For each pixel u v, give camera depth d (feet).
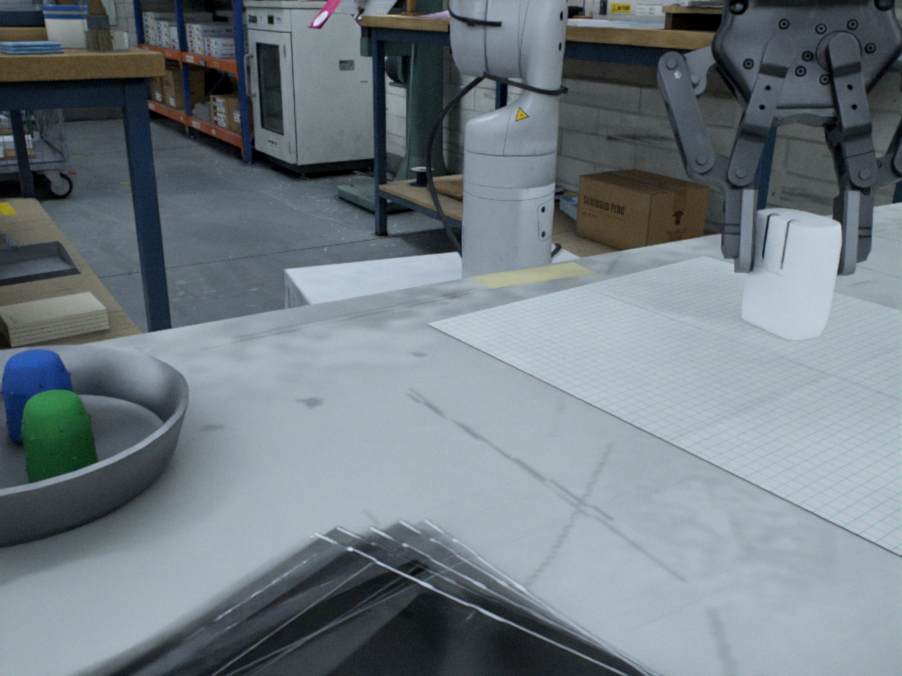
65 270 8.023
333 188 15.218
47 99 4.952
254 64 16.328
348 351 1.281
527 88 2.630
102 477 0.825
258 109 16.570
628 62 7.519
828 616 0.740
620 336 1.346
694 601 0.757
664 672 0.677
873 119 8.200
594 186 9.101
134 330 6.669
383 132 11.724
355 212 13.544
